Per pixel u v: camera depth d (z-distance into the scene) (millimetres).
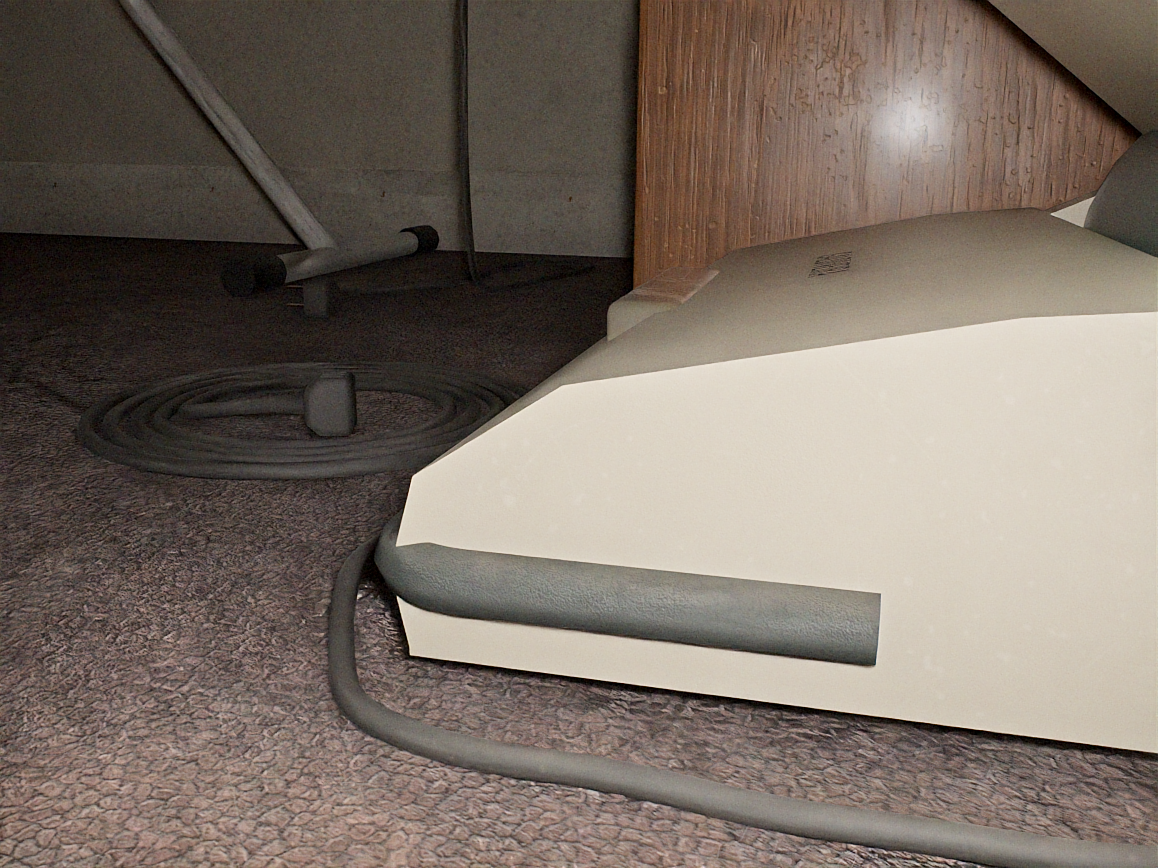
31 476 402
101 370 582
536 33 1145
